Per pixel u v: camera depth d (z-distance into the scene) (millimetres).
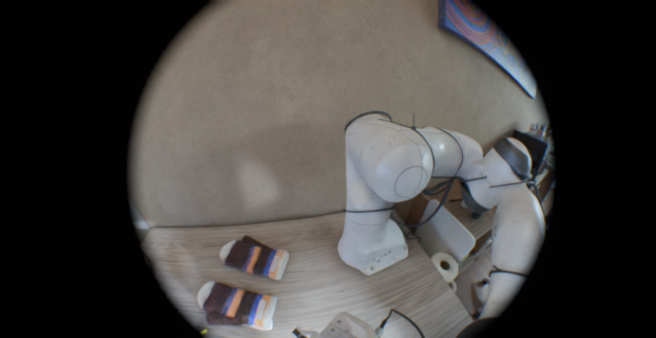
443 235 508
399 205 714
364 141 233
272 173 464
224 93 316
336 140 471
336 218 571
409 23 335
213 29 224
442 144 259
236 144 389
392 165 182
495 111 618
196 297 245
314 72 360
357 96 421
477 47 385
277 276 349
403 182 184
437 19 336
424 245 613
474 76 478
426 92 467
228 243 425
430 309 276
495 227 194
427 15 326
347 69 376
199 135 340
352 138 286
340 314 172
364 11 299
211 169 396
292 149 447
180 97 273
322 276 374
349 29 320
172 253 327
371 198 316
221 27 229
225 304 247
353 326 147
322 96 397
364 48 356
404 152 180
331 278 370
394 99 453
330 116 430
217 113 333
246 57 292
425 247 606
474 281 861
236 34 253
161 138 294
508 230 162
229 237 446
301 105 394
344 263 412
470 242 388
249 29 258
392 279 365
